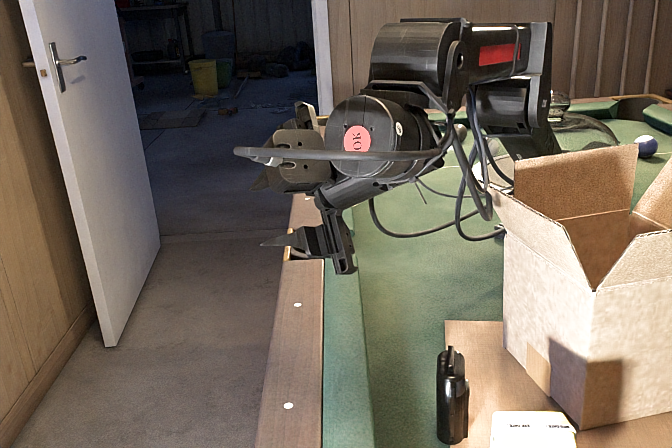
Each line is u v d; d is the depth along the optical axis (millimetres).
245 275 2749
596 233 721
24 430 1887
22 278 1948
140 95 7163
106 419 1907
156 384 2053
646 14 2675
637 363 598
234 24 8621
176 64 9133
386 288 921
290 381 654
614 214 716
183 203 3673
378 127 450
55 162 2218
